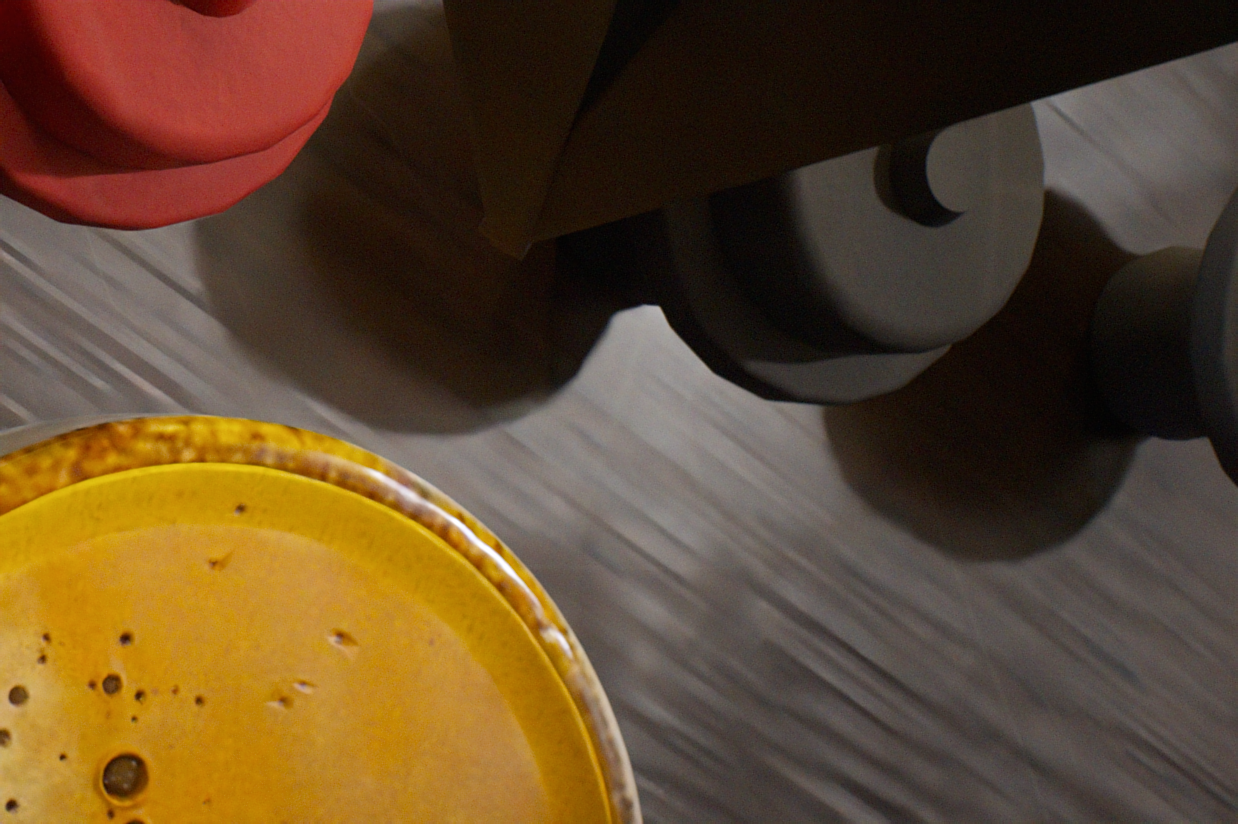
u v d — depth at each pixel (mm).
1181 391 264
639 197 126
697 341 228
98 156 205
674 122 121
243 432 189
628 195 127
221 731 188
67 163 205
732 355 227
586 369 253
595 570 252
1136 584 276
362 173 246
